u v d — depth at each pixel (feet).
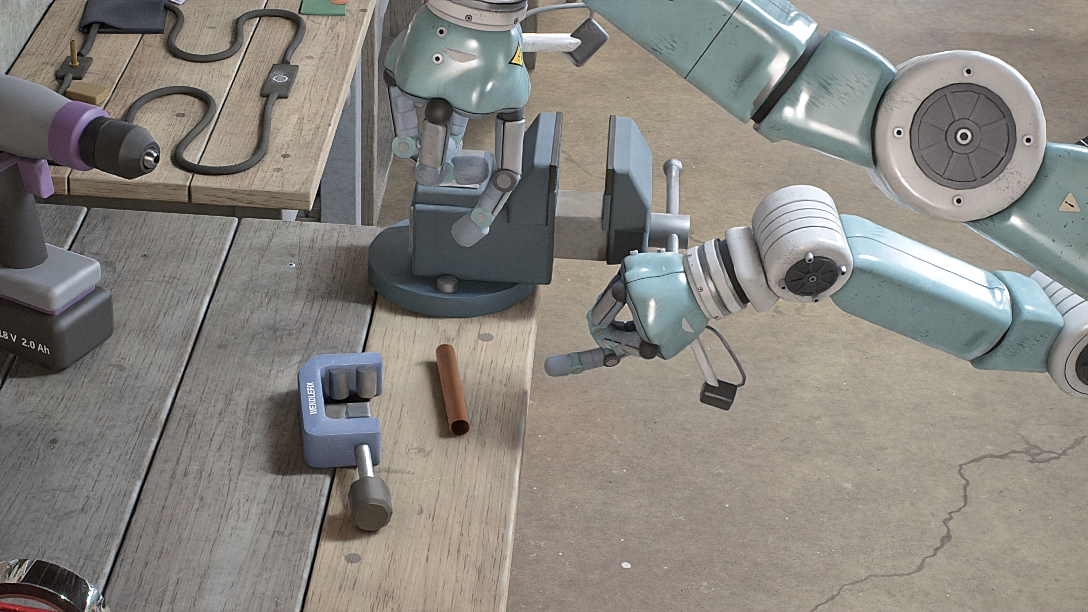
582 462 10.455
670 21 3.806
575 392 10.986
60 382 5.566
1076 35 15.256
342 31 9.154
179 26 9.060
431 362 5.728
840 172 13.244
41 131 5.280
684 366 11.246
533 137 5.920
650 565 9.779
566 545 9.880
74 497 5.141
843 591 9.677
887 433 10.789
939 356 11.443
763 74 3.786
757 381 11.152
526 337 5.858
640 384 11.078
